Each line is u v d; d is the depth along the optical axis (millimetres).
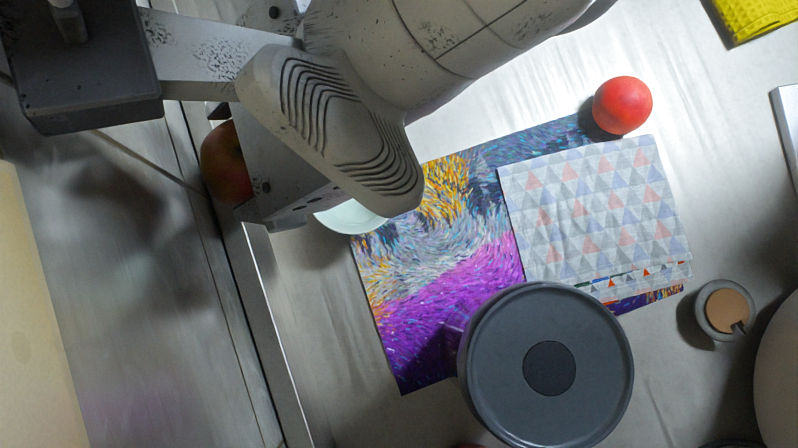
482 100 556
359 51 218
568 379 347
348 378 516
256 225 483
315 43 232
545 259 531
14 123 196
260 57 196
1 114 190
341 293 526
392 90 226
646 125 559
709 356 530
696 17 576
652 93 564
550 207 536
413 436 511
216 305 362
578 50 567
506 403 344
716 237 546
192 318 309
